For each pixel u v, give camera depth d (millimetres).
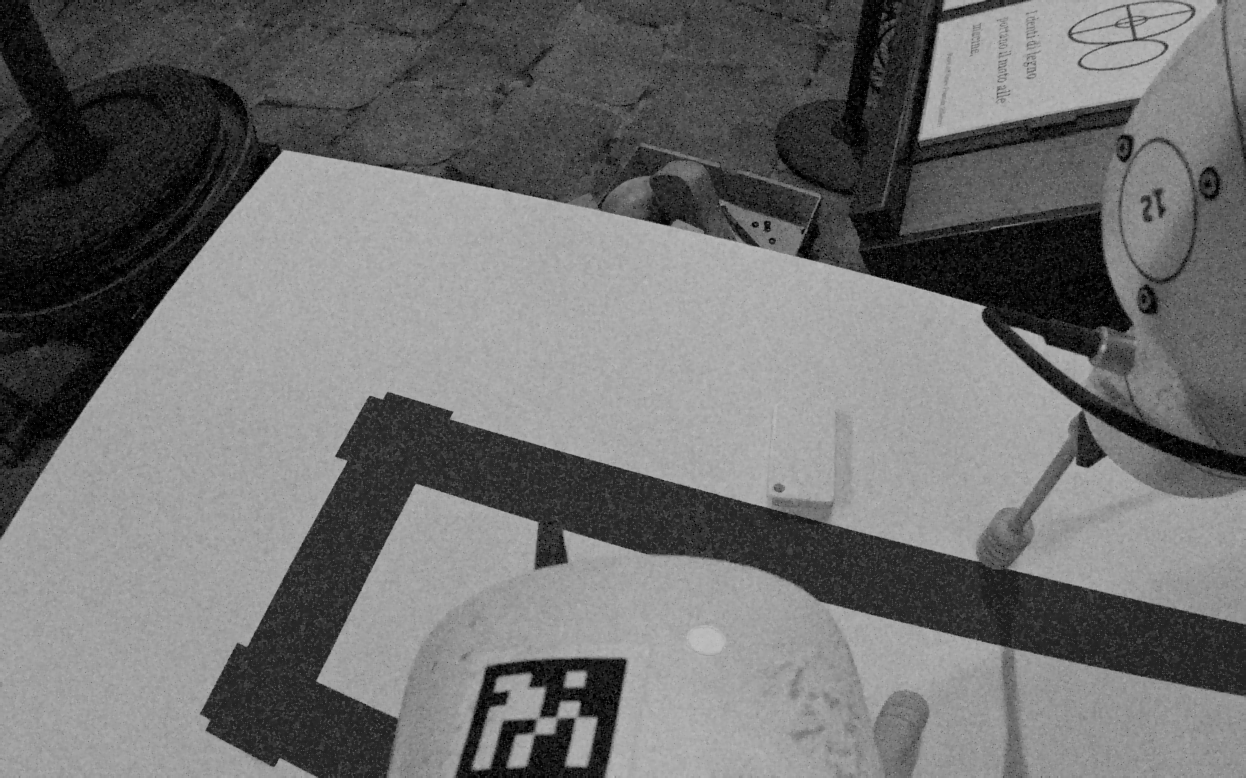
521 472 403
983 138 590
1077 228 498
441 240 494
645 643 113
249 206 522
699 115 1730
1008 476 392
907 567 367
